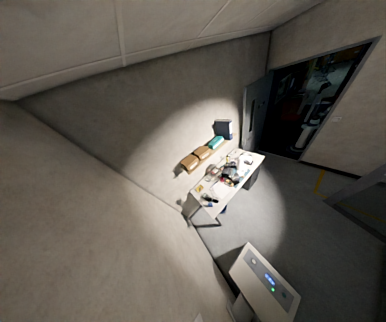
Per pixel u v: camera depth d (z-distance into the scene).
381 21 0.793
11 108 0.383
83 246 0.296
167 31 0.458
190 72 0.862
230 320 0.678
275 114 2.941
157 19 0.365
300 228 1.378
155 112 0.814
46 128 0.476
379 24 0.806
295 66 2.435
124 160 0.809
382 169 0.825
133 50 0.483
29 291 0.176
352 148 1.406
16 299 0.160
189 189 1.597
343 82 2.932
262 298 0.716
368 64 0.957
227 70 1.114
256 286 0.766
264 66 1.555
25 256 0.198
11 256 0.184
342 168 1.633
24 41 0.233
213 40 0.814
